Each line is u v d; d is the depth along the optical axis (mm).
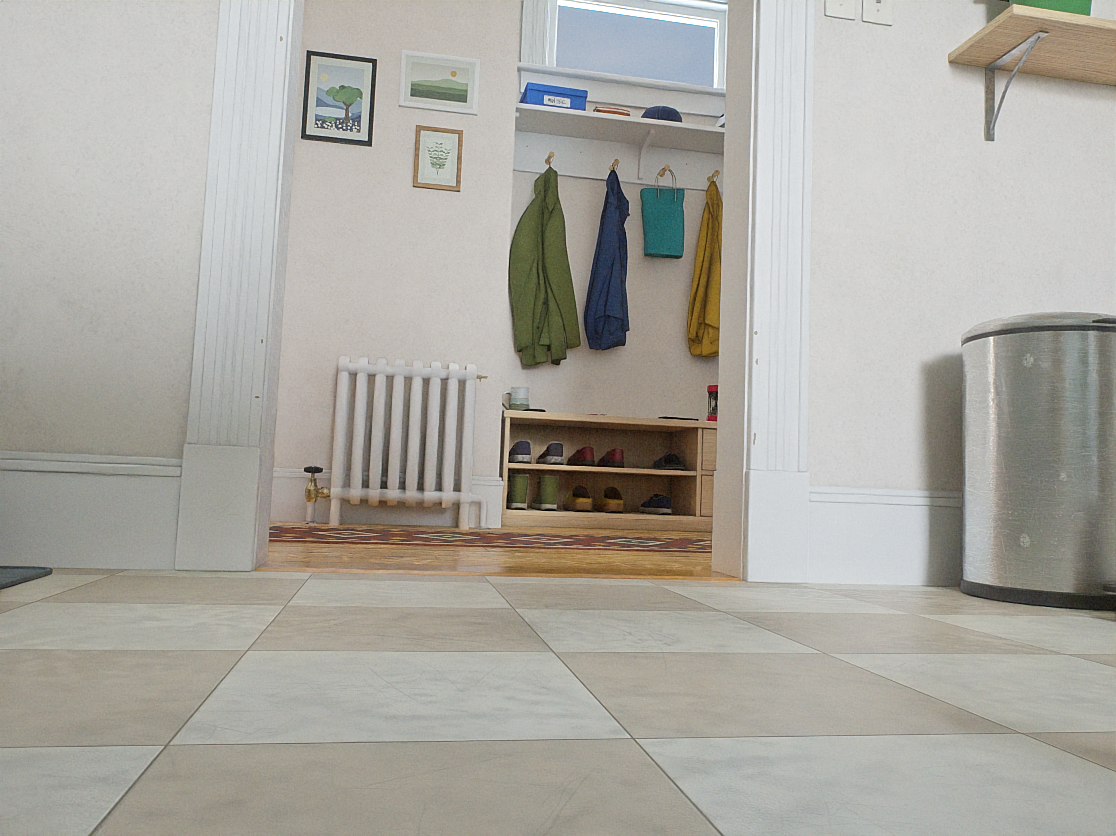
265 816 431
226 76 1545
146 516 1466
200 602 1121
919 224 1800
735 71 1847
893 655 942
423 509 3195
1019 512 1483
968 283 1812
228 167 1534
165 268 1517
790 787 505
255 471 1494
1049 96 1883
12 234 1475
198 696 654
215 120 1530
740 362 1732
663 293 4019
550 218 3826
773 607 1299
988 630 1154
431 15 3356
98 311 1492
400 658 822
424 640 919
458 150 3322
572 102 3761
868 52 1808
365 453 3187
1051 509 1455
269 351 1540
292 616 1040
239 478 1489
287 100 1583
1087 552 1434
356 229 3242
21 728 558
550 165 3877
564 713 648
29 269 1476
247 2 1559
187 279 1523
